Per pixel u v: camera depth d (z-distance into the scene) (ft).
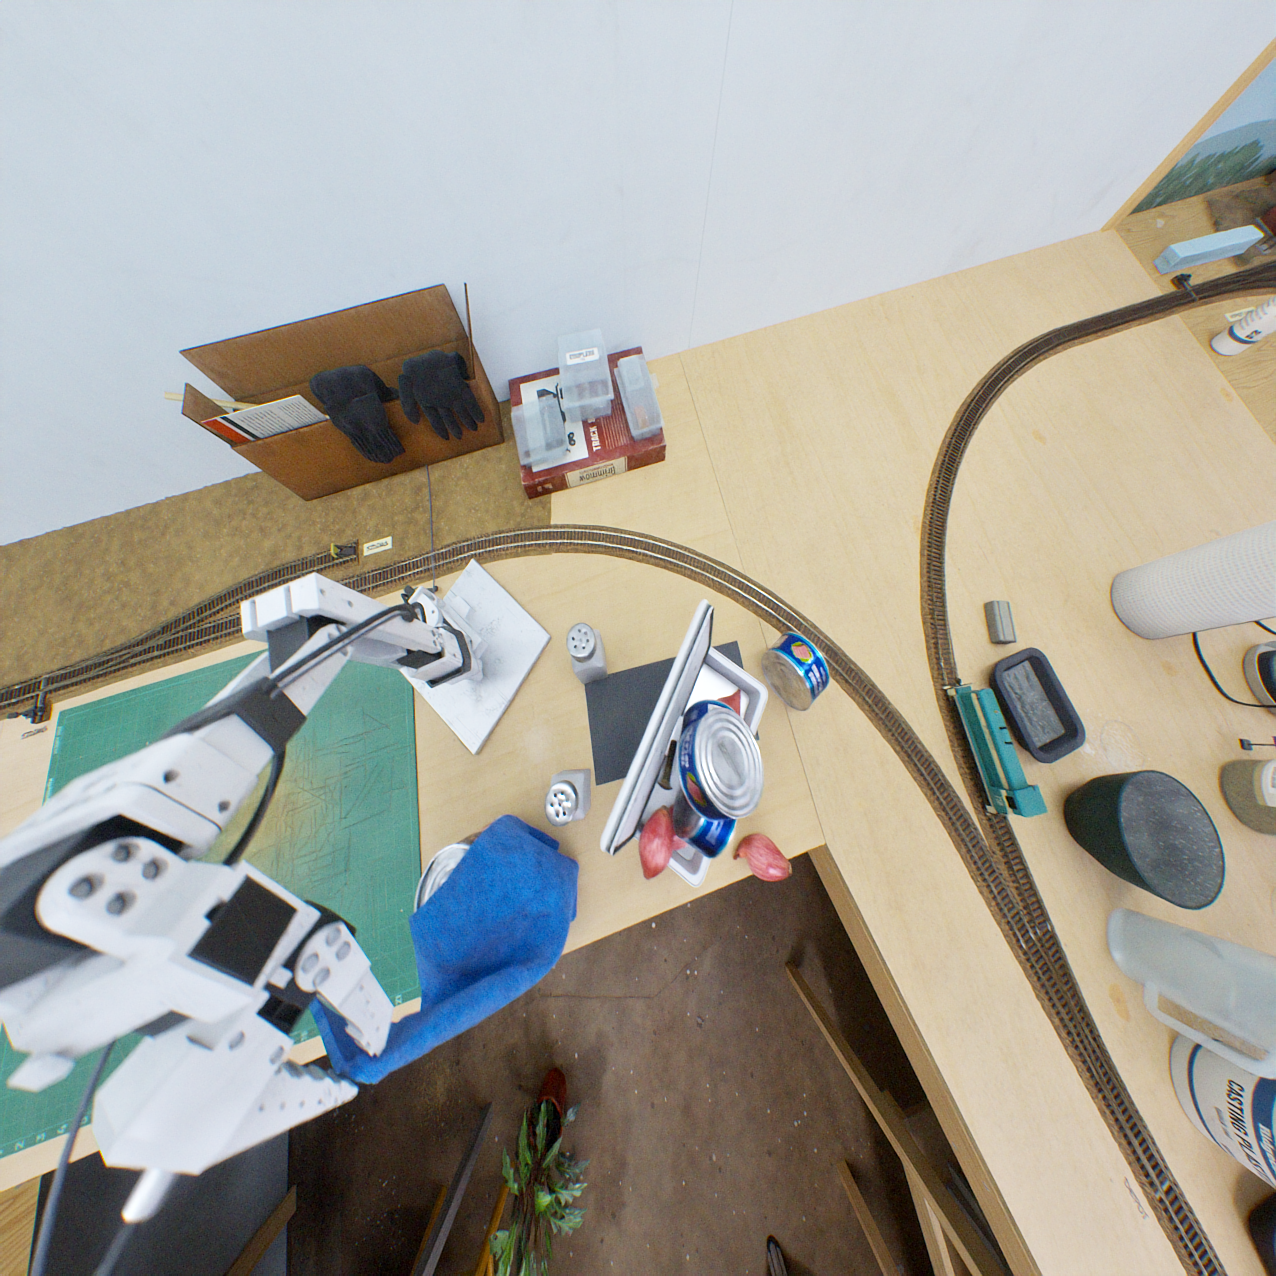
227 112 0.914
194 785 0.413
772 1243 3.579
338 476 1.644
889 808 1.394
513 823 1.182
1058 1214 1.118
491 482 1.735
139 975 0.342
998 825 1.365
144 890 0.354
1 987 0.318
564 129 1.122
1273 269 2.035
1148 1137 1.138
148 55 0.822
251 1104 0.429
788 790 1.410
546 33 0.966
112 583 1.614
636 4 0.972
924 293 2.027
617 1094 3.917
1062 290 2.031
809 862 4.448
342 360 1.439
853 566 1.634
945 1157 2.407
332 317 1.313
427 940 0.941
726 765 0.930
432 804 1.400
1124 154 1.791
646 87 1.103
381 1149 3.812
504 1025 4.064
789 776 1.423
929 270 2.003
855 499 1.716
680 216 1.414
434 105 1.006
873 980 1.467
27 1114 1.172
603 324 1.676
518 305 1.496
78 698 1.499
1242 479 1.739
